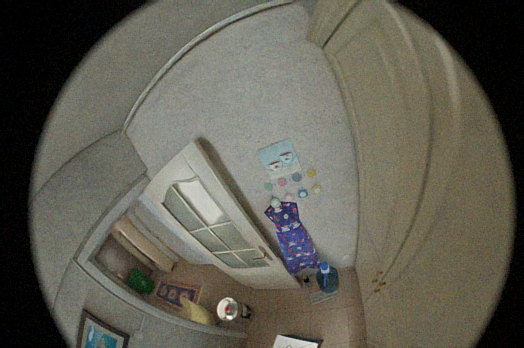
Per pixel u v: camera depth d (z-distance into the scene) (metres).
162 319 0.655
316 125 0.616
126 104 0.374
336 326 1.148
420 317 0.184
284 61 0.400
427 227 0.219
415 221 0.278
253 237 1.017
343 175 0.788
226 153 0.765
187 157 0.628
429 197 0.197
